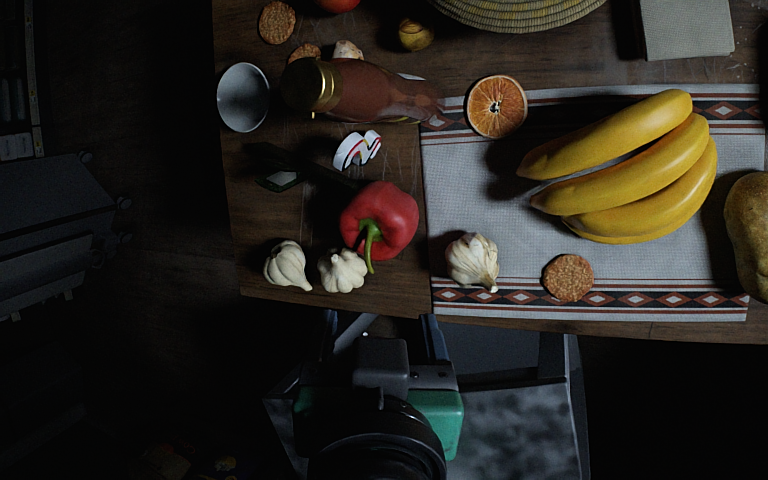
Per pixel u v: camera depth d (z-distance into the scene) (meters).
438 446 0.158
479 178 0.441
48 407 2.246
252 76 0.500
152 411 2.251
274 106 0.505
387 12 0.429
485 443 0.525
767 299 0.322
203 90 1.064
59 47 1.803
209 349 1.880
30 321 2.667
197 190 1.656
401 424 0.155
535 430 0.495
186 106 1.573
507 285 0.460
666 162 0.297
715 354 1.121
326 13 0.452
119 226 1.910
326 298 0.549
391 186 0.441
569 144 0.333
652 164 0.302
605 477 1.352
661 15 0.316
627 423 1.276
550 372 0.499
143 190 1.780
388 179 0.477
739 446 1.147
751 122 0.331
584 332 0.442
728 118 0.339
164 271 1.858
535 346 1.061
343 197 0.503
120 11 1.590
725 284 0.375
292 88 0.247
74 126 1.879
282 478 1.787
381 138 0.468
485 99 0.415
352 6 0.411
